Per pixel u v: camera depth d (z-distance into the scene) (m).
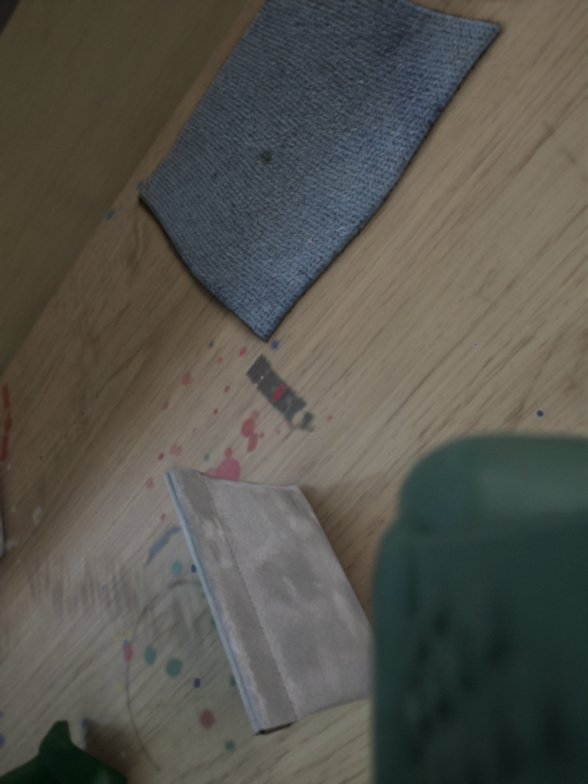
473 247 0.293
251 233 0.391
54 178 0.501
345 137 0.358
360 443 0.308
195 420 0.391
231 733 0.317
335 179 0.355
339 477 0.311
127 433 0.434
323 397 0.330
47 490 0.485
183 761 0.333
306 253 0.356
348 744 0.274
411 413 0.293
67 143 0.487
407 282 0.312
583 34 0.281
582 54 0.279
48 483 0.486
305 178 0.370
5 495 0.527
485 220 0.292
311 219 0.359
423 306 0.303
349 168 0.350
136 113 0.499
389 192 0.333
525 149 0.287
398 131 0.332
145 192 0.485
